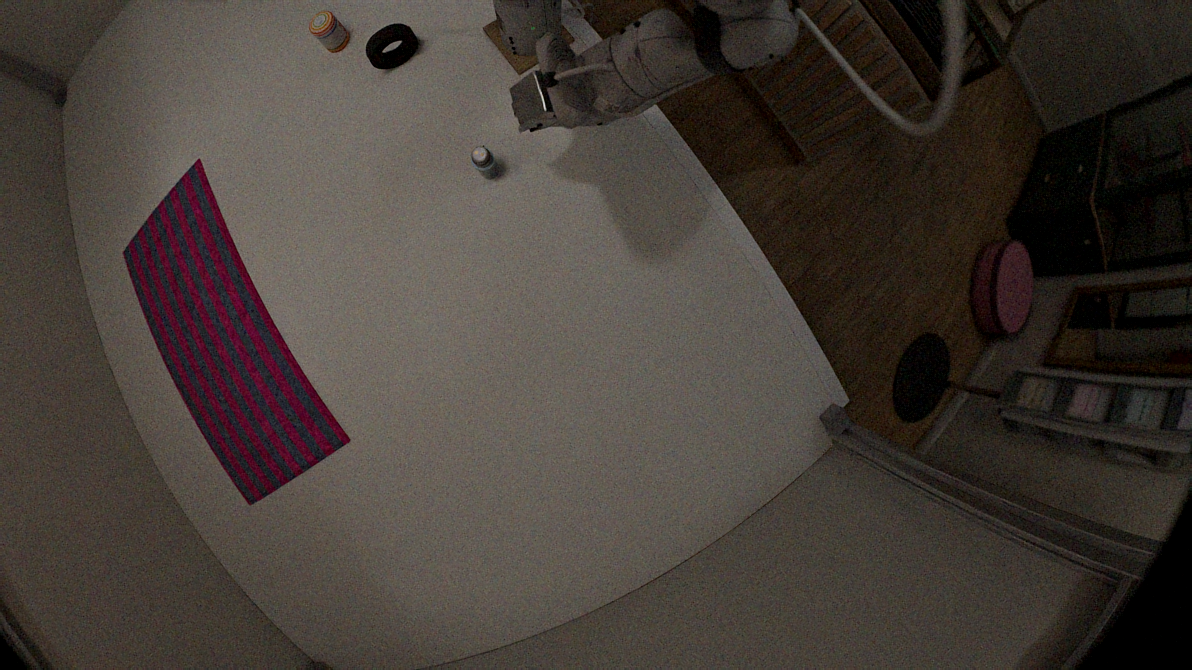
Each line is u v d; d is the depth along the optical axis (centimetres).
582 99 36.8
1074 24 91.2
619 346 61.3
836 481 49.9
